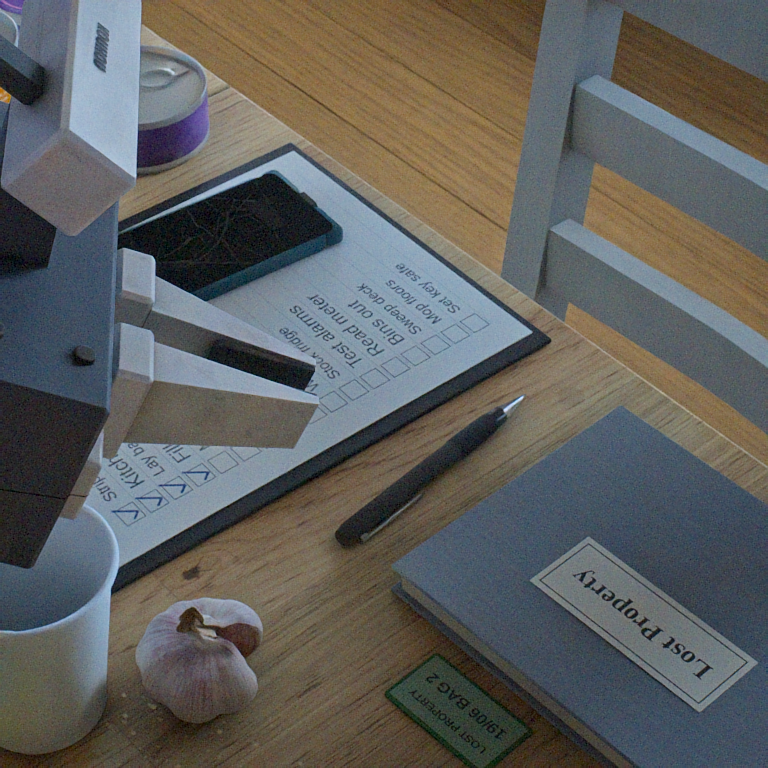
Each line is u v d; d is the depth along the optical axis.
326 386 1.061
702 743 0.861
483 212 2.385
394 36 2.693
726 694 0.882
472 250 2.328
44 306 0.547
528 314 1.113
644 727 0.868
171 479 1.007
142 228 1.154
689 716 0.873
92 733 0.887
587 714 0.873
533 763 0.874
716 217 1.222
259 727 0.890
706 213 1.227
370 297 1.119
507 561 0.944
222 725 0.891
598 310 1.320
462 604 0.923
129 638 0.930
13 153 0.510
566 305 1.379
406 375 1.068
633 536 0.957
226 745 0.882
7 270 0.553
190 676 0.872
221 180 1.207
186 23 2.720
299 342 1.089
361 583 0.957
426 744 0.882
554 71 1.276
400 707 0.897
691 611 0.920
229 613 0.892
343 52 2.661
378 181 2.434
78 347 0.537
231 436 0.595
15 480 0.535
